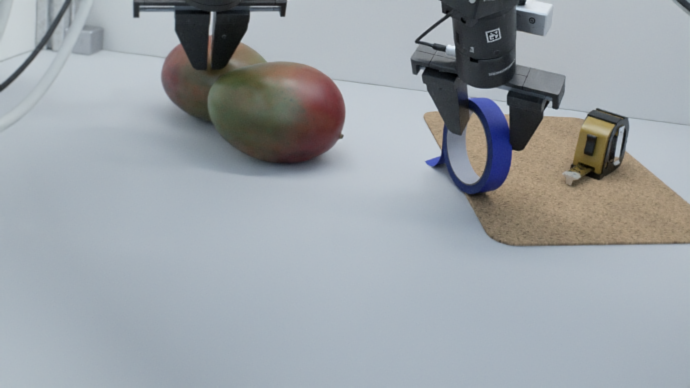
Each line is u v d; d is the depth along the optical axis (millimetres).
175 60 782
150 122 783
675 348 503
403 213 650
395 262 564
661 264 623
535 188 743
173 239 552
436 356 458
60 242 526
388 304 507
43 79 413
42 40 412
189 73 764
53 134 715
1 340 417
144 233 555
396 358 450
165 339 438
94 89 862
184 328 450
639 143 950
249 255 545
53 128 730
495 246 613
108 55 1009
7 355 406
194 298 482
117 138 727
